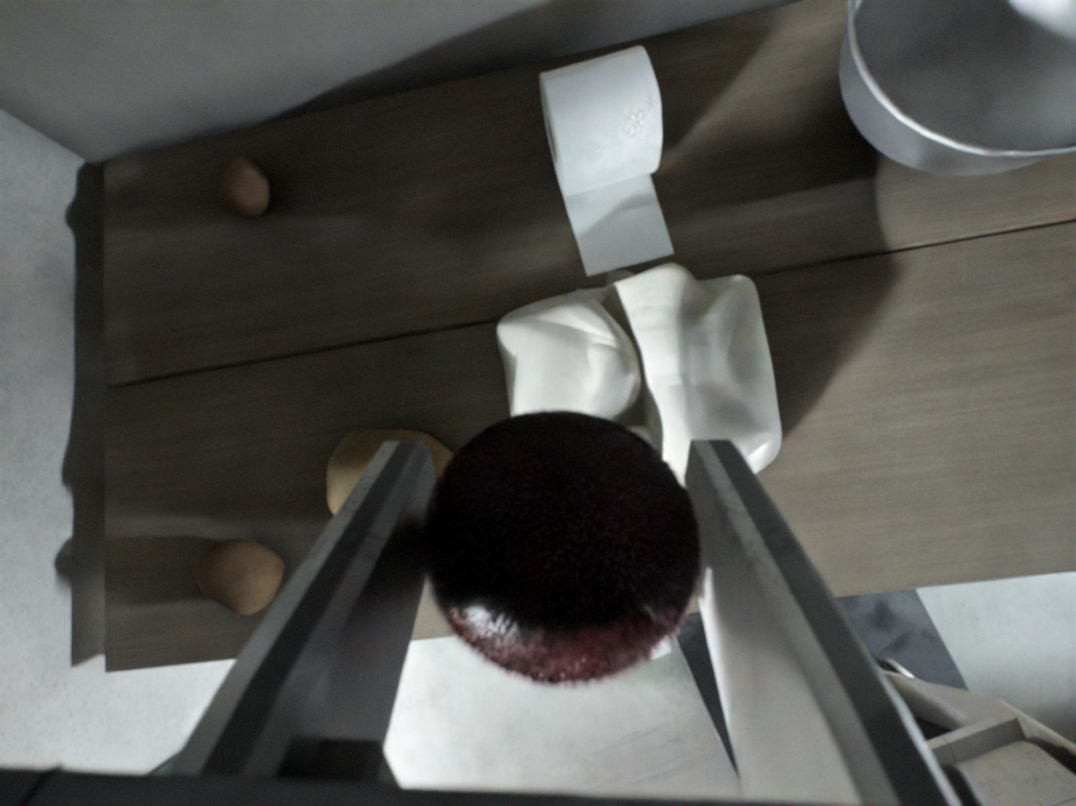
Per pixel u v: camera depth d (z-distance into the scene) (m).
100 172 0.514
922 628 0.879
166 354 0.435
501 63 0.452
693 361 0.322
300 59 0.420
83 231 0.485
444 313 0.407
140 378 0.436
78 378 0.458
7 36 0.367
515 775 1.088
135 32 0.377
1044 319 0.349
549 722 1.094
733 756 0.889
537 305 0.374
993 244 0.360
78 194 0.486
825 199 0.380
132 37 0.381
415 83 0.461
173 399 0.428
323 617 0.056
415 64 0.440
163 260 0.450
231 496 0.409
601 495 0.075
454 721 1.120
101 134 0.469
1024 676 0.993
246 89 0.442
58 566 0.418
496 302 0.403
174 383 0.430
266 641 0.053
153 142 0.488
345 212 0.433
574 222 0.403
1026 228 0.363
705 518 0.080
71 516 0.434
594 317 0.313
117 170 0.471
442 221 0.419
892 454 0.349
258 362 0.424
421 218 0.422
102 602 0.449
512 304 0.401
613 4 0.409
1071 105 0.335
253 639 0.053
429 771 1.112
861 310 0.365
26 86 0.410
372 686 0.064
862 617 0.894
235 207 0.407
